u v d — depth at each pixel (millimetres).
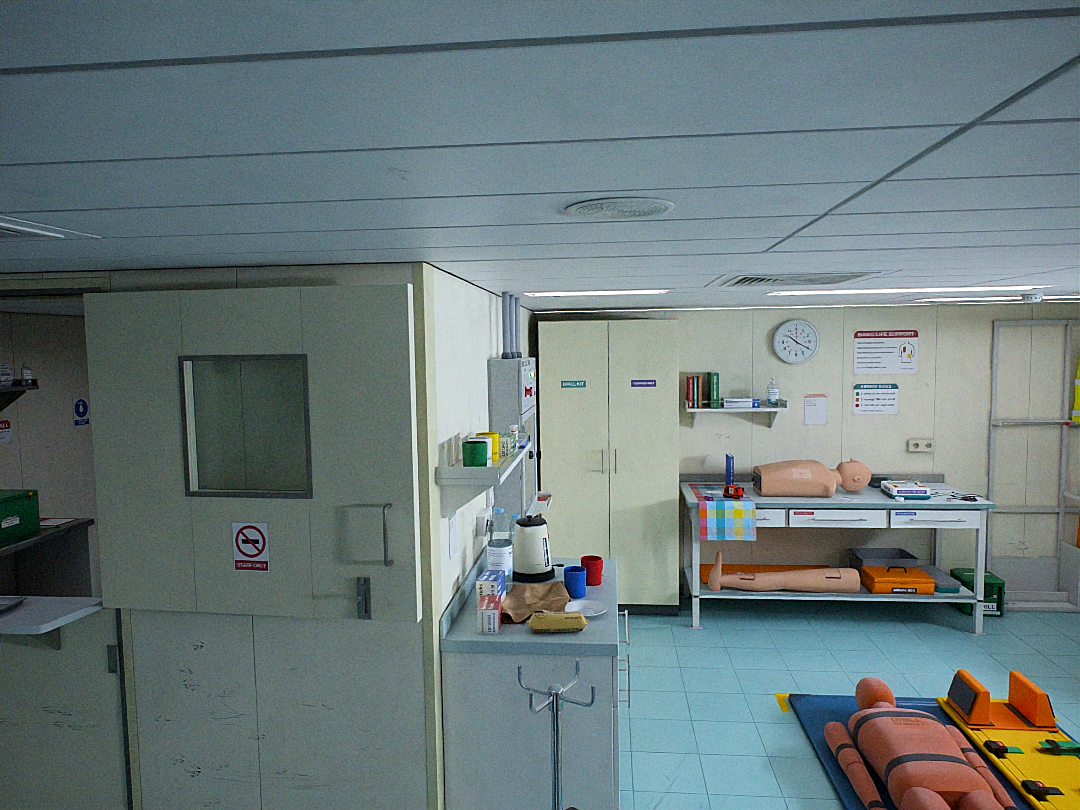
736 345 5182
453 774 2327
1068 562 4967
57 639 2324
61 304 3700
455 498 2316
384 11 550
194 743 2317
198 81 685
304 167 1015
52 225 1434
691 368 5224
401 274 2134
